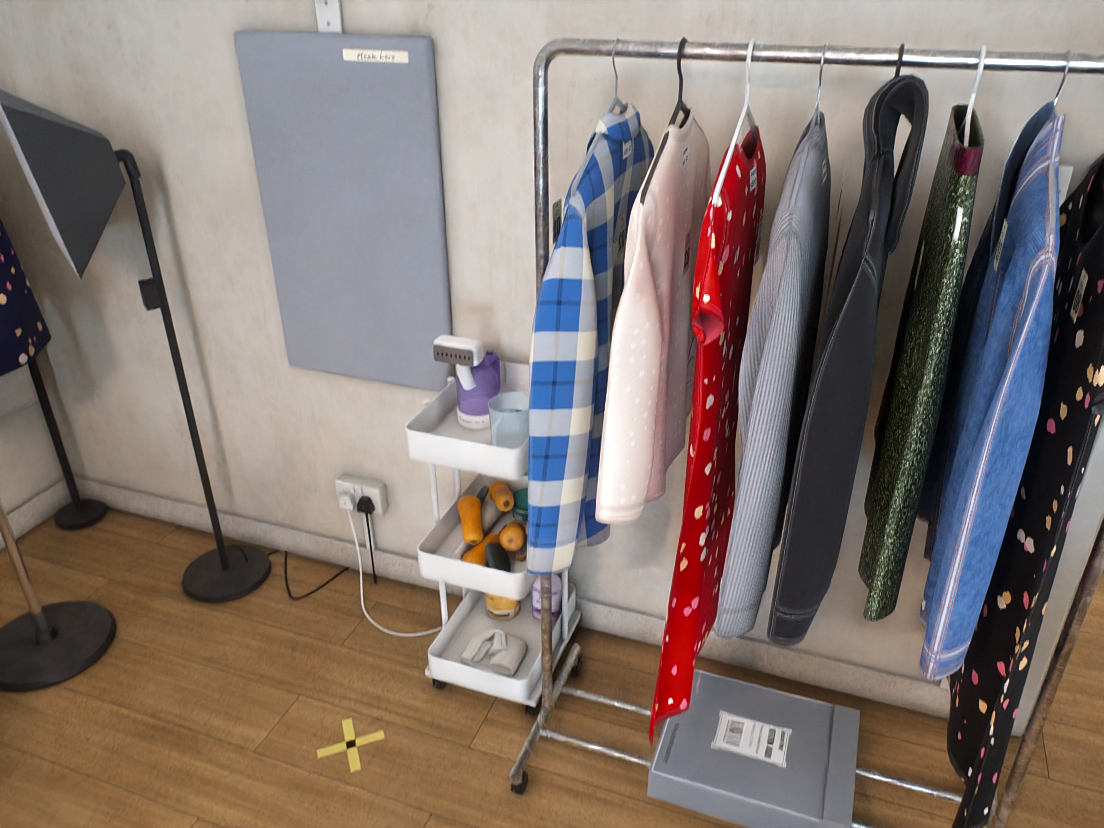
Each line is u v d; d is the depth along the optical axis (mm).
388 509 2507
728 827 1876
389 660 2320
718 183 1176
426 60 1820
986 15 1466
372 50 1851
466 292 2079
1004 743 1365
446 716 2150
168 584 2601
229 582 2568
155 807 1927
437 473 2376
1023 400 1077
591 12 1688
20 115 1745
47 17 2146
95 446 2855
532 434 1339
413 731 2109
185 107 2122
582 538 1579
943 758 2031
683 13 1631
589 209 1278
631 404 1306
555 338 1279
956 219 1086
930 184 1614
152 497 2849
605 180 1305
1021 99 1503
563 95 1781
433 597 2543
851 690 2196
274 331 2351
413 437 1804
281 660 2322
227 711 2168
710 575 1656
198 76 2069
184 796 1952
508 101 1828
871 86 1575
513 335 2087
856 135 1621
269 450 2570
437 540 2064
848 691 2201
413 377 2216
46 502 2888
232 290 2337
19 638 2356
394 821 1893
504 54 1786
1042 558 1255
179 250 2339
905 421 1250
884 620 2083
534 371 1292
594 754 2047
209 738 2094
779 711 1938
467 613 2327
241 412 2539
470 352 1780
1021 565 1320
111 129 2234
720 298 1163
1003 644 1379
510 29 1758
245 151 2119
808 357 1562
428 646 2365
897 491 1190
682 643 1520
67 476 2825
